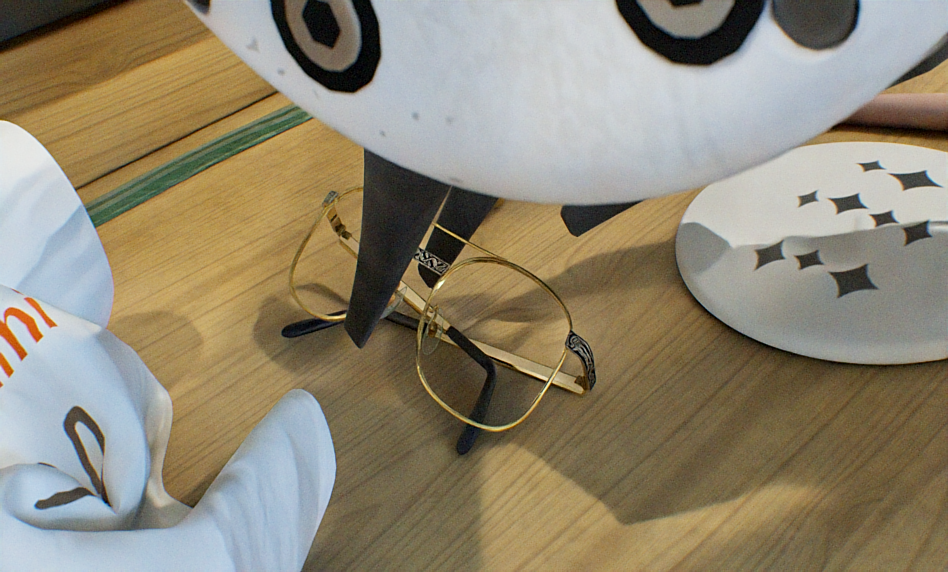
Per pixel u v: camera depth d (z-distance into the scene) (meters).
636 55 0.080
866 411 0.375
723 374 0.402
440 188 0.342
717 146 0.083
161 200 0.588
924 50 0.078
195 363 0.456
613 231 0.496
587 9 0.080
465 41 0.087
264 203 0.568
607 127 0.085
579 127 0.086
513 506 0.362
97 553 0.266
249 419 0.420
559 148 0.088
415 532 0.358
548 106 0.086
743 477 0.358
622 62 0.081
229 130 0.653
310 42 0.095
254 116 0.665
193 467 0.401
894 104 0.531
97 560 0.265
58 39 0.588
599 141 0.086
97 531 0.298
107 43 0.607
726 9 0.074
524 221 0.515
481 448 0.388
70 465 0.324
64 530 0.295
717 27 0.076
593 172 0.089
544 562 0.340
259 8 0.097
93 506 0.294
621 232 0.494
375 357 0.442
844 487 0.348
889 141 0.528
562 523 0.352
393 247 0.359
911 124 0.530
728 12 0.075
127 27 0.613
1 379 0.314
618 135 0.085
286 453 0.320
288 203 0.564
